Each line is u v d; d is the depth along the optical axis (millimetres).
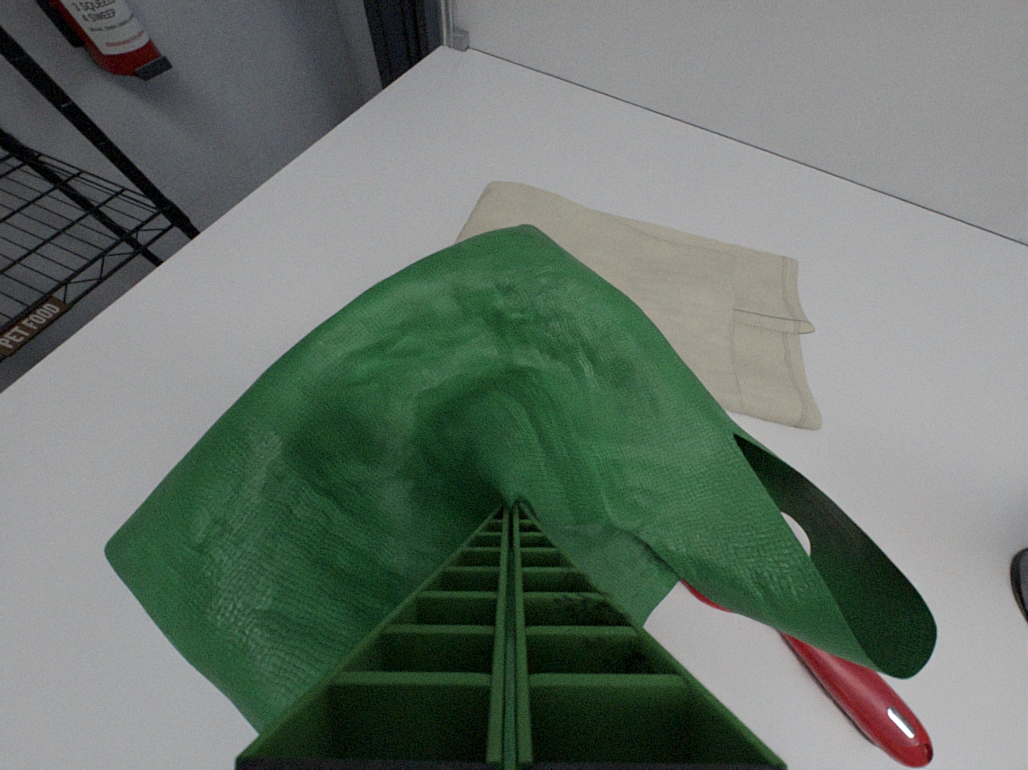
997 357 317
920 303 338
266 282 274
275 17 1004
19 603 174
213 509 144
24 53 399
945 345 317
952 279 360
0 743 153
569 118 420
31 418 213
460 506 182
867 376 292
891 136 374
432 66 442
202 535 139
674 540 181
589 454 195
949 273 363
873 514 240
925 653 143
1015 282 368
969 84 322
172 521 142
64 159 736
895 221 394
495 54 467
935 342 317
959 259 376
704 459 194
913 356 307
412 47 1308
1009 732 191
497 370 228
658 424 203
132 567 142
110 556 151
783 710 186
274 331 256
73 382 225
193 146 946
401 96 405
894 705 174
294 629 138
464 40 454
